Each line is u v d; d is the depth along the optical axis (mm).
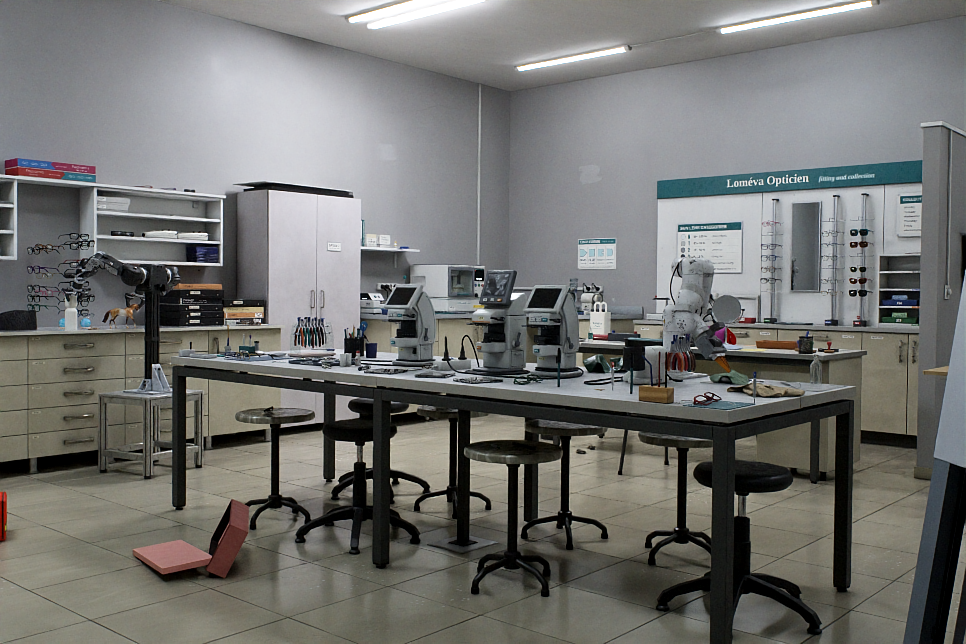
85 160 6376
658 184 8531
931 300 5672
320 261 7377
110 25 6487
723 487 2783
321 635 3036
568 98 9230
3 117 5973
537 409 3230
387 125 8436
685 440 3791
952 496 2466
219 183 7158
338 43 7881
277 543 4128
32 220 6122
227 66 7188
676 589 3294
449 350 8114
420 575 3685
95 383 5837
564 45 7875
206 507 4793
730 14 6954
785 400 3059
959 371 2482
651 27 7315
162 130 6796
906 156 7186
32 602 3326
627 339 5740
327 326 4911
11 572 3673
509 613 3260
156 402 5521
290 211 7150
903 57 7192
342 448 6610
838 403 3416
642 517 4669
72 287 5729
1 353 5415
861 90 7399
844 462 3510
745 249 8013
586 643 2989
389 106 8449
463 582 3603
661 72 8555
